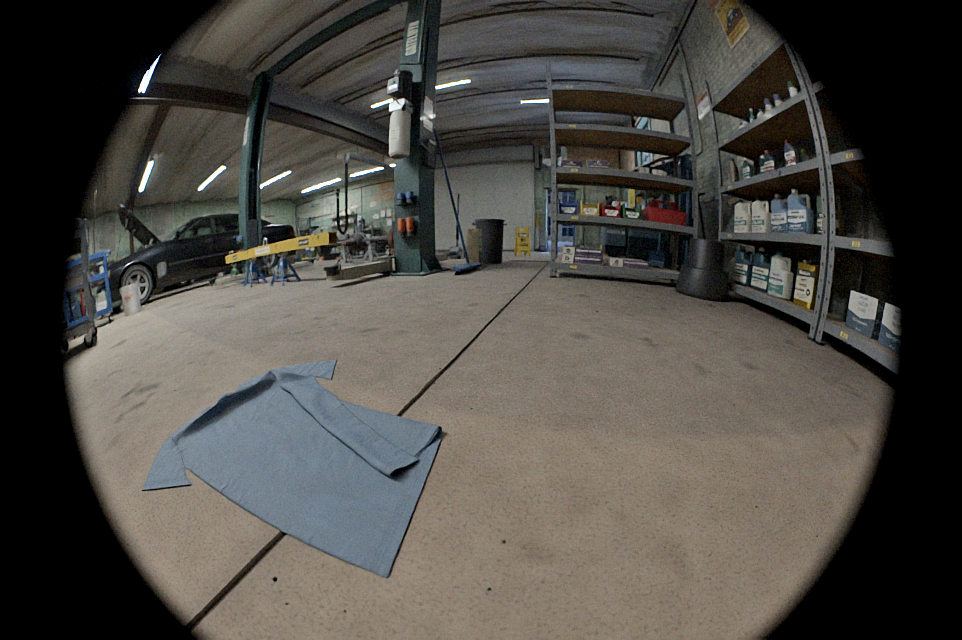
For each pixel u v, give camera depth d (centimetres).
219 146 348.3
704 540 16.6
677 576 14.1
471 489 28.3
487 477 30.1
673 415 38.6
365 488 27.0
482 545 21.1
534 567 18.5
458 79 417.3
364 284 188.7
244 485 22.8
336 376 54.2
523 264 334.1
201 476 21.2
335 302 129.9
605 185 214.0
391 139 186.0
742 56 79.2
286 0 103.3
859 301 37.0
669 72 230.7
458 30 254.1
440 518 24.2
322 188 1008.8
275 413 38.7
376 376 55.0
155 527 10.4
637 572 15.9
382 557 18.8
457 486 28.7
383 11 166.8
